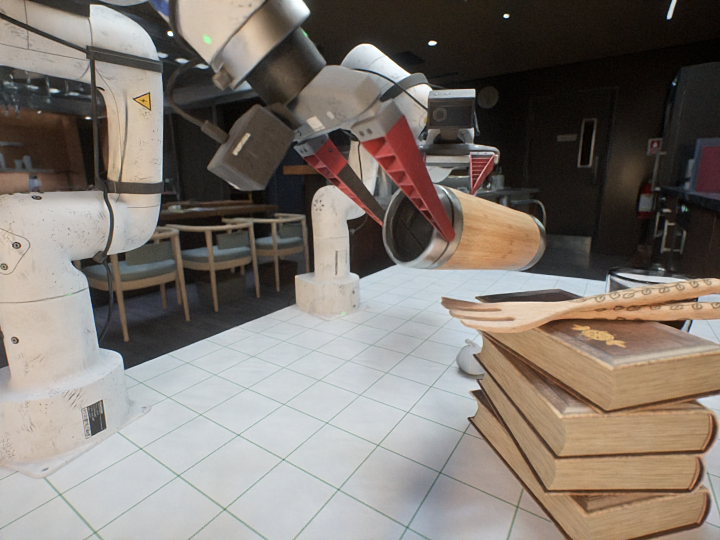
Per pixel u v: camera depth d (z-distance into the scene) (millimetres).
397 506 349
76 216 419
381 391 537
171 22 235
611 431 291
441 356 642
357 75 240
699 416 294
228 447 428
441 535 320
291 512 344
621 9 3413
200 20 232
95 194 452
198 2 225
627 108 4688
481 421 451
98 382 432
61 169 7942
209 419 479
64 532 330
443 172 680
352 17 3466
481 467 394
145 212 481
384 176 2148
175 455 418
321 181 1919
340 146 7129
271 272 3634
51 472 394
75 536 326
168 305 3178
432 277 1166
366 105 237
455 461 403
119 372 465
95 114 402
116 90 428
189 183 5972
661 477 311
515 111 5376
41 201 401
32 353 405
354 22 3574
